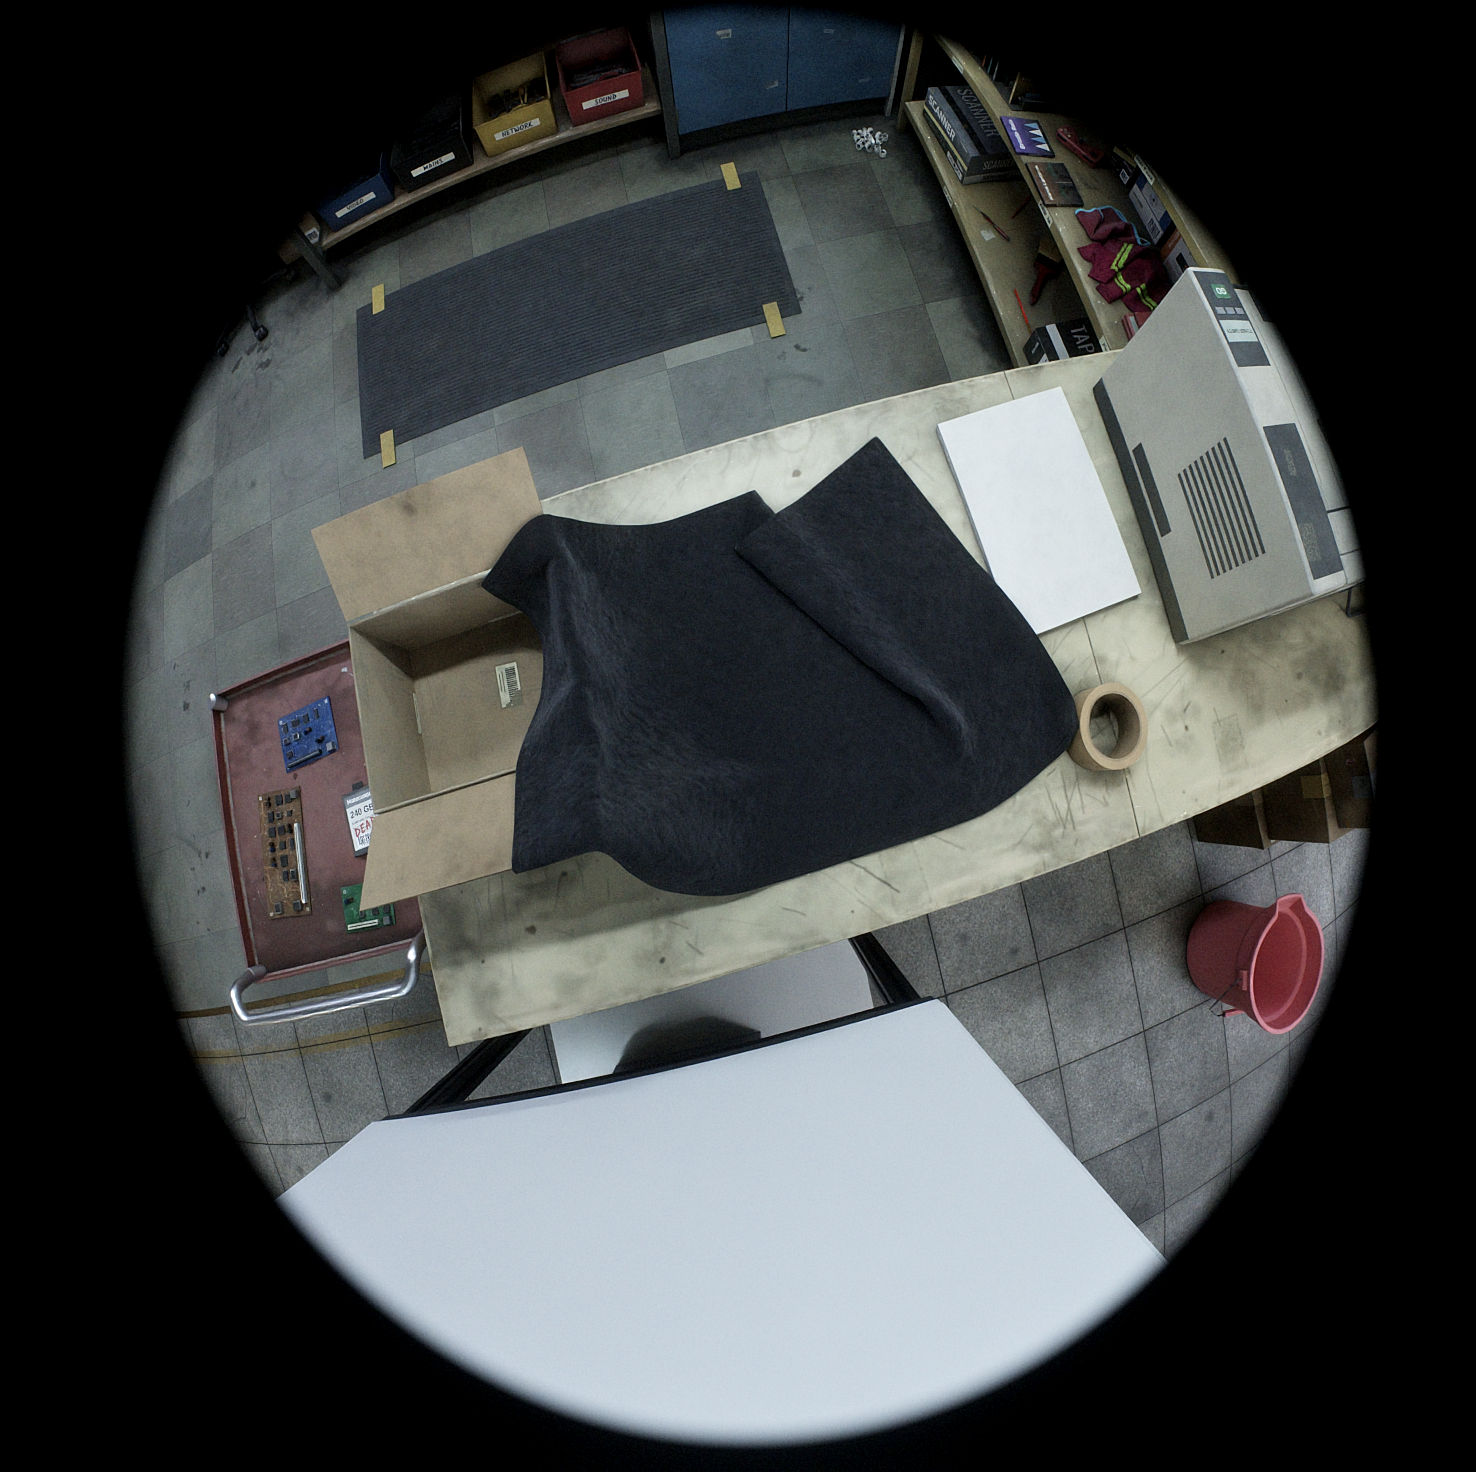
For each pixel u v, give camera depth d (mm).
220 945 1642
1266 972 1471
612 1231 437
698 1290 356
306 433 1797
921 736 732
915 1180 414
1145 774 724
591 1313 348
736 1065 697
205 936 1646
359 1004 781
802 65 1610
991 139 1579
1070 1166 373
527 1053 1596
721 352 1777
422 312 1821
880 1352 274
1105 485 761
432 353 1805
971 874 719
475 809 595
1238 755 723
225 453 1806
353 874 887
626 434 1758
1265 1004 1393
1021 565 741
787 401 1756
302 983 1627
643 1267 389
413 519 604
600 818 565
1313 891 1573
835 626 729
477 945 725
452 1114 720
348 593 622
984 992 1582
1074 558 741
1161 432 665
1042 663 731
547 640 682
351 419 1795
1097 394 764
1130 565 738
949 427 761
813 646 746
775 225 1819
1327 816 1123
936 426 768
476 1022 716
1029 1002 1576
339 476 1776
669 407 1763
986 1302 286
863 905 719
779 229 1817
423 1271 404
